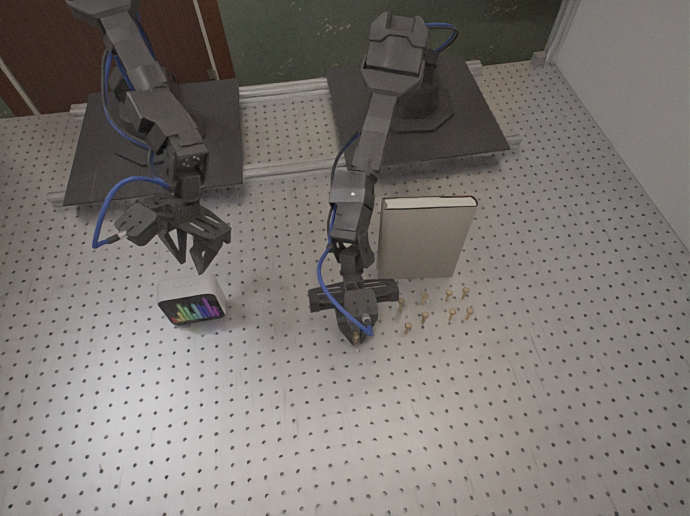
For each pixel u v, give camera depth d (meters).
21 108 2.044
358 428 0.738
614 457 0.709
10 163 1.091
